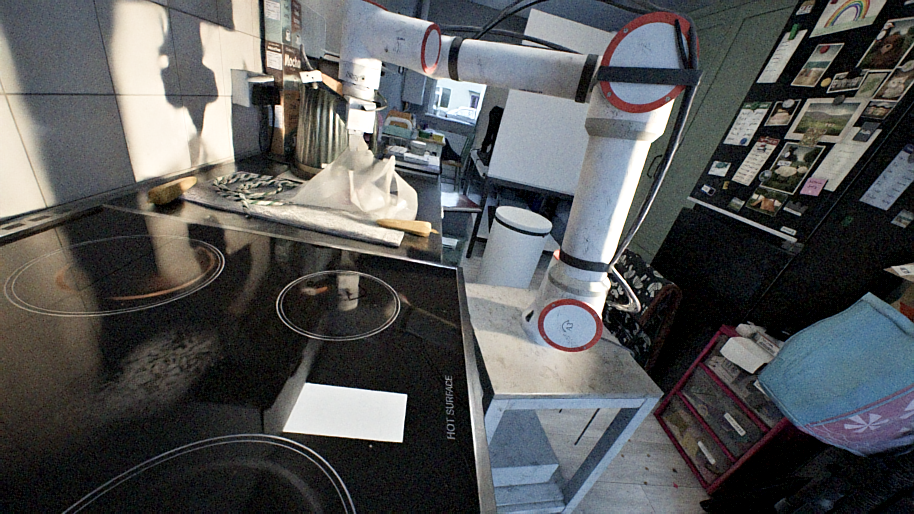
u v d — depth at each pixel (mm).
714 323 1453
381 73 2484
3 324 273
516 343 748
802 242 1200
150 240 434
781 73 1343
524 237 1741
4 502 177
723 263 1461
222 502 202
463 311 451
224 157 833
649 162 2252
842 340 684
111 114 517
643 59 406
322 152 822
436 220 812
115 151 536
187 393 259
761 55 1568
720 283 1458
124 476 201
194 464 216
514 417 1031
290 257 476
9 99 386
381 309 415
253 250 470
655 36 394
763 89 1410
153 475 205
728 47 1756
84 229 421
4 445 200
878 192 1115
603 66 421
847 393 652
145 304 332
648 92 418
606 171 483
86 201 472
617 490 1218
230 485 211
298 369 304
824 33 1206
